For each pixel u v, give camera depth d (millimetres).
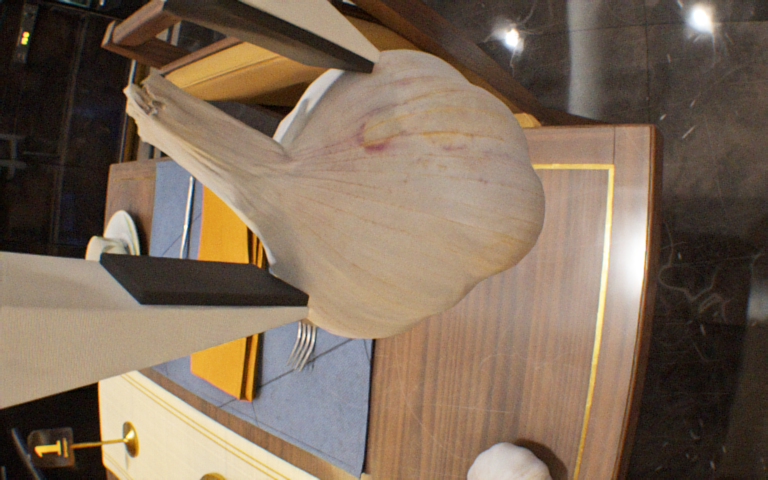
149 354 71
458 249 86
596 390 343
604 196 349
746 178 890
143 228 789
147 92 80
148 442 764
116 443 786
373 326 101
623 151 341
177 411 696
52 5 2139
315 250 91
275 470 552
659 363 986
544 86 1189
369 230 86
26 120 2110
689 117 971
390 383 458
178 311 73
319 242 90
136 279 73
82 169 2365
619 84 1072
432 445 426
